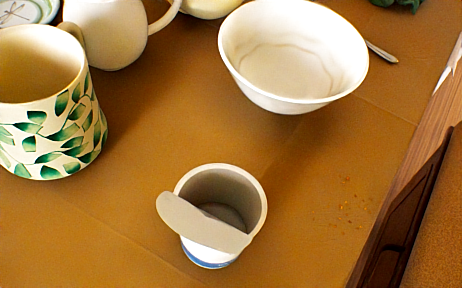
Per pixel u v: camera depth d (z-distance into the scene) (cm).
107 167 40.5
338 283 36.6
